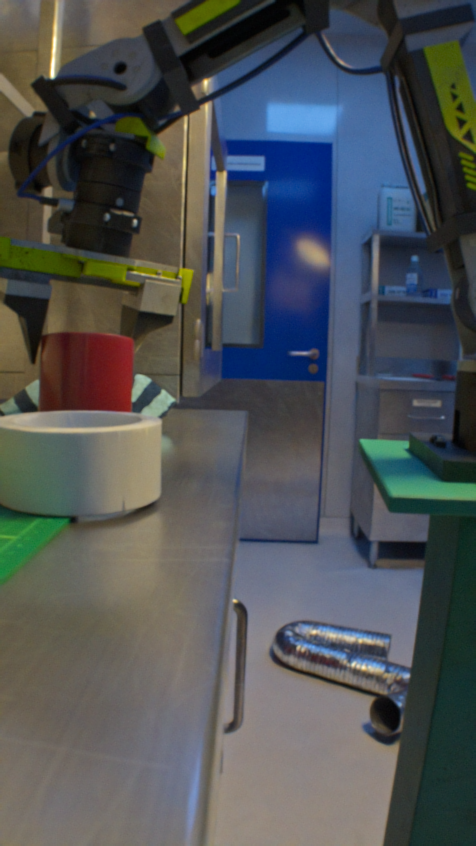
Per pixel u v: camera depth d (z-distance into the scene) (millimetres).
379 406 2431
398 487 347
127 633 174
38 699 135
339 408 2988
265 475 2879
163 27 393
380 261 2875
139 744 121
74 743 119
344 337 2937
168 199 914
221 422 727
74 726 125
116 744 120
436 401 2414
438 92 366
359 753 1296
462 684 401
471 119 365
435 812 419
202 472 422
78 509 287
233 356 2809
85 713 131
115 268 448
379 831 1042
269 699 1538
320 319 2765
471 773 409
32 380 854
